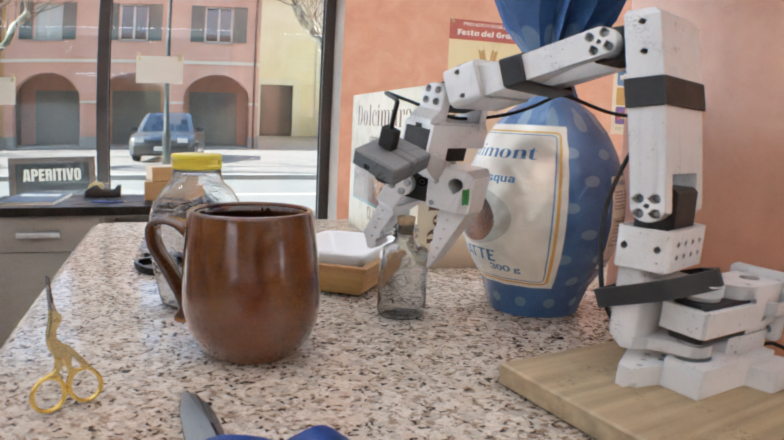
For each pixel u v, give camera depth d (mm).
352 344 452
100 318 479
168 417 322
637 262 342
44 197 2337
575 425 326
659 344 351
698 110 350
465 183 455
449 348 451
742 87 456
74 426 302
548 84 411
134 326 466
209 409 330
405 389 376
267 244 377
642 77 326
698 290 329
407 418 337
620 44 340
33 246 2190
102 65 2647
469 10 2944
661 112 323
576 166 480
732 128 470
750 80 448
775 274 356
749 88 450
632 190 341
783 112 421
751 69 446
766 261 442
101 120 2701
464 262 714
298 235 390
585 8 462
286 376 389
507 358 433
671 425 298
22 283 2204
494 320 520
